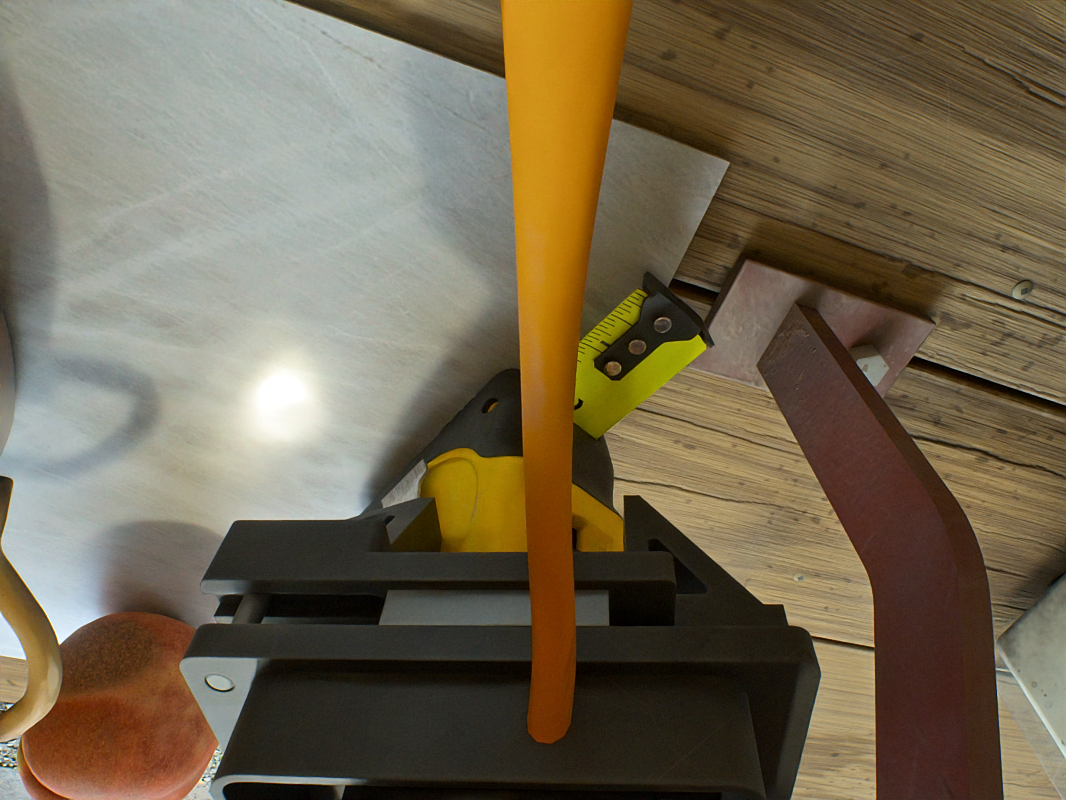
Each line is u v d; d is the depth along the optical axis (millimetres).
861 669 358
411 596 138
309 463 259
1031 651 310
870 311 236
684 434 267
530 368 86
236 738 118
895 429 183
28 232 205
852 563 312
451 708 120
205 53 183
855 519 182
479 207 211
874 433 183
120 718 247
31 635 206
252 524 152
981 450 281
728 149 210
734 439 269
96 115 189
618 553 140
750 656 120
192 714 262
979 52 199
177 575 285
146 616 277
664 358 232
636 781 108
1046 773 434
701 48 194
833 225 225
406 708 120
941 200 223
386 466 262
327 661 125
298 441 253
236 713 135
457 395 247
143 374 234
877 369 240
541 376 87
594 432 247
